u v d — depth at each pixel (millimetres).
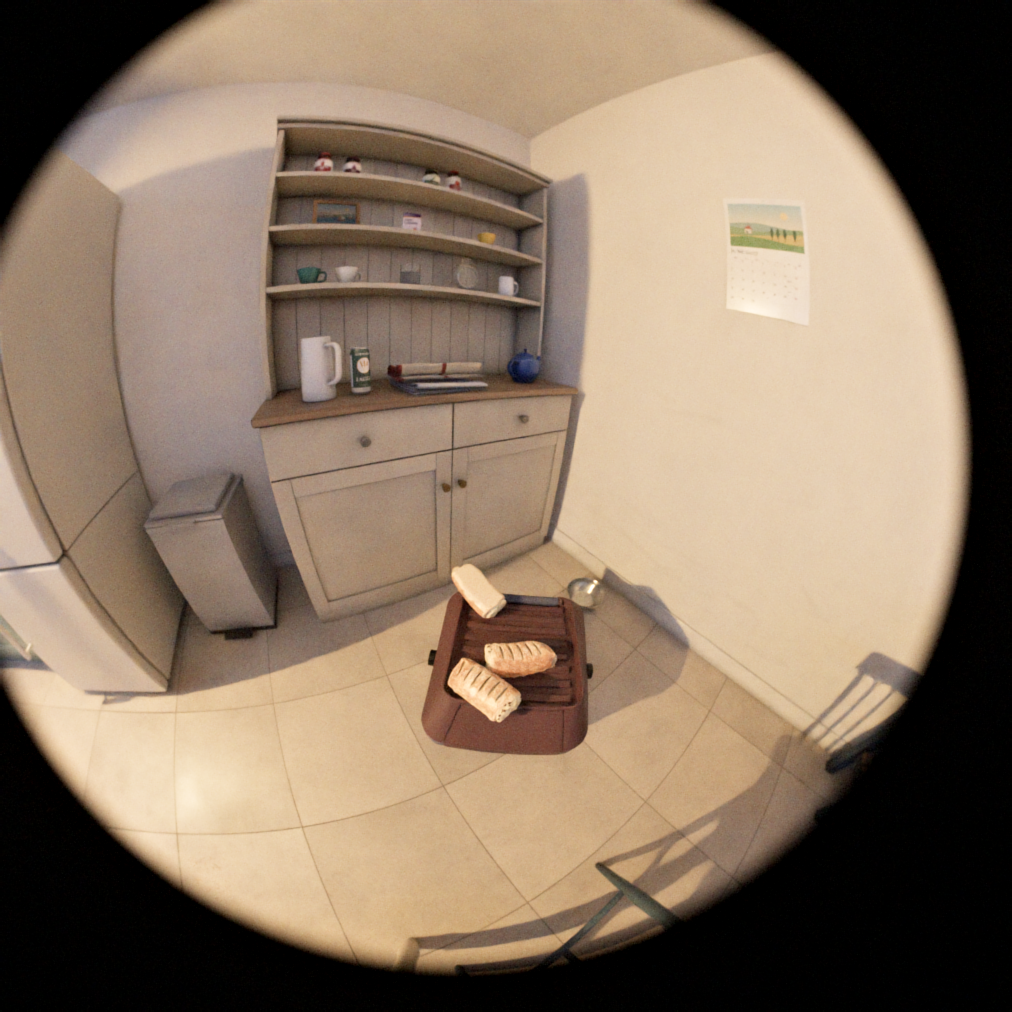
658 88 354
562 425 1258
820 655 299
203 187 505
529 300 1208
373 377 1179
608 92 502
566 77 481
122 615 411
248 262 762
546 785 461
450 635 563
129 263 455
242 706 572
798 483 483
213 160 464
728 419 700
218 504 731
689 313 742
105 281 384
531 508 1368
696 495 843
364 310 1054
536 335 1317
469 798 440
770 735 306
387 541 1013
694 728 496
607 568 1250
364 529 948
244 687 644
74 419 341
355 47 321
